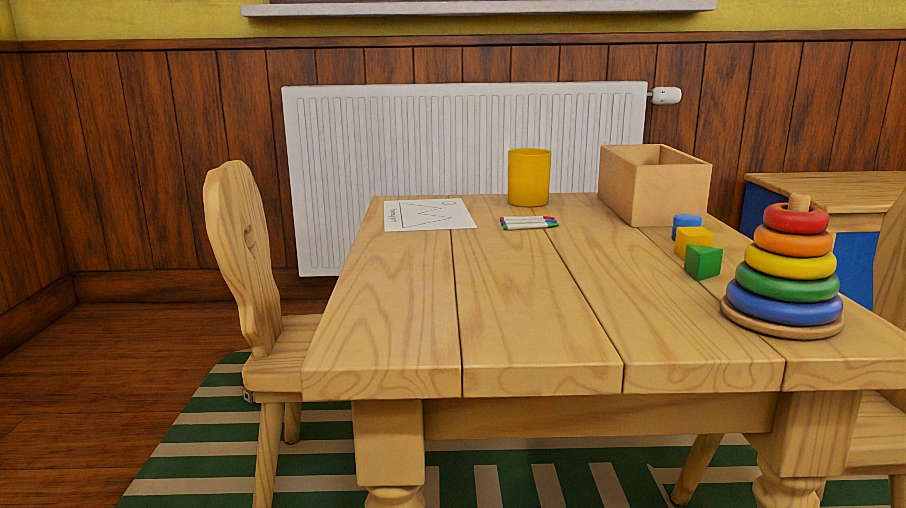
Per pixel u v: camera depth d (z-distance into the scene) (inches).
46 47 67.00
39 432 50.97
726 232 37.23
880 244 34.90
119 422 52.20
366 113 65.96
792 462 25.35
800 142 72.11
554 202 45.07
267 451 38.66
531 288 28.96
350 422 51.40
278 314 42.26
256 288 38.55
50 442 49.63
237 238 36.43
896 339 23.47
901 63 69.40
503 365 22.01
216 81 68.88
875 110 71.05
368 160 67.59
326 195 68.78
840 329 23.72
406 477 25.29
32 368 61.42
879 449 29.53
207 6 67.01
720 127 71.40
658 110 70.66
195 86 69.01
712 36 67.71
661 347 23.10
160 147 71.14
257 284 38.83
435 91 65.33
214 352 64.18
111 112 69.78
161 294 76.77
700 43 68.42
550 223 38.62
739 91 70.12
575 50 68.41
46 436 50.42
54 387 57.85
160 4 66.87
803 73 69.59
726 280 29.61
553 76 69.27
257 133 70.80
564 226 38.96
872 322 24.93
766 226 24.53
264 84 69.06
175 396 56.04
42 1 66.59
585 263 32.22
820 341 23.39
